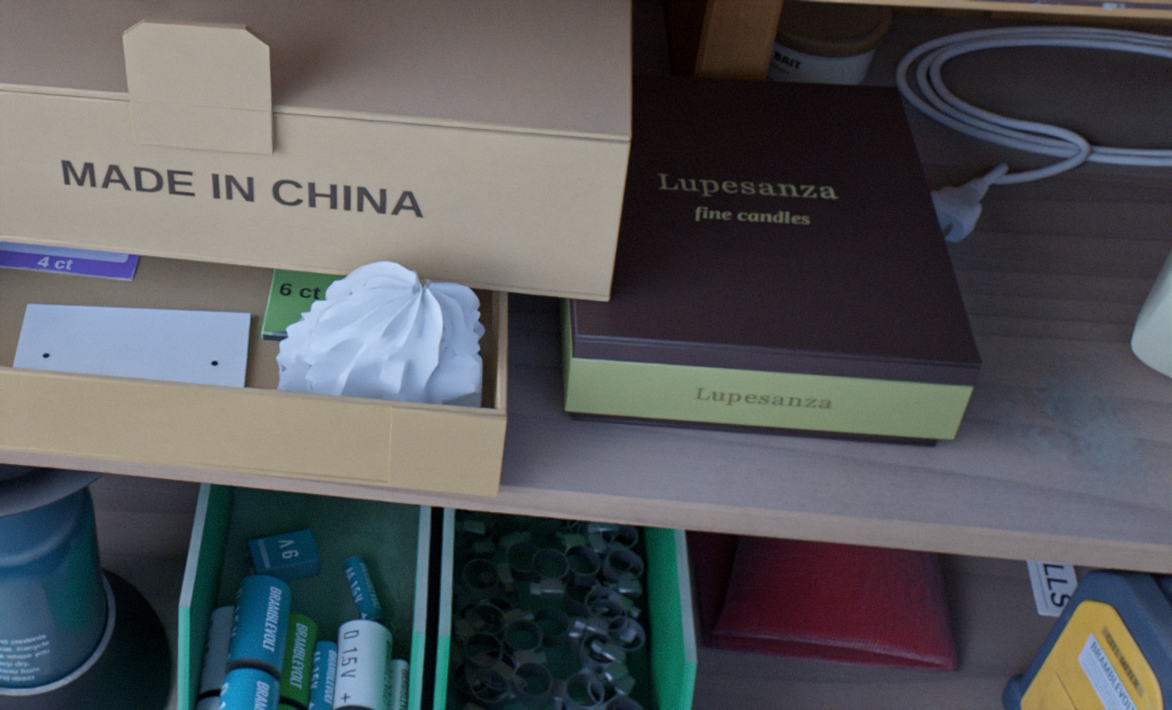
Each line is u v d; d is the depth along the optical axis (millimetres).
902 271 782
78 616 992
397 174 753
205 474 806
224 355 834
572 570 1084
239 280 880
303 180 766
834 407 766
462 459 756
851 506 761
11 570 942
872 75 992
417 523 1153
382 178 756
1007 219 897
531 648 1075
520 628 1063
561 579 1071
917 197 819
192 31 720
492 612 1071
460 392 758
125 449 790
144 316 857
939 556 1123
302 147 754
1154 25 1017
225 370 826
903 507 759
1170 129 943
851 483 771
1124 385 806
